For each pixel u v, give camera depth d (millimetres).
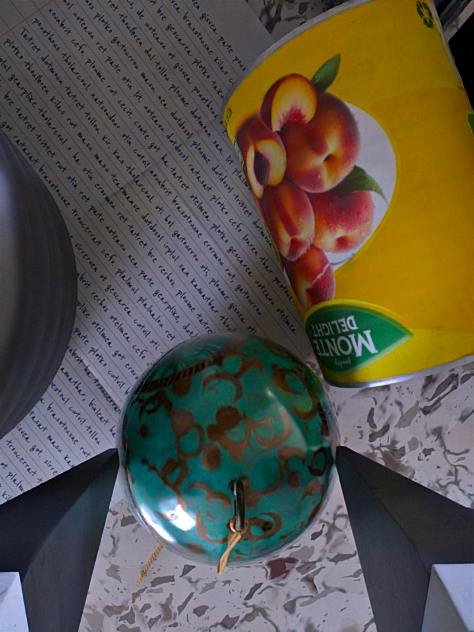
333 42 119
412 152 119
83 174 187
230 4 191
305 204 131
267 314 193
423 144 119
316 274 136
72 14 186
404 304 123
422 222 120
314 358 195
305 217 132
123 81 188
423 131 119
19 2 185
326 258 132
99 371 188
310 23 119
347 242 126
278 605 195
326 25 118
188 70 190
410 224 120
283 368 134
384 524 92
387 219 121
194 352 137
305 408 129
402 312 123
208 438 118
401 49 119
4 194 111
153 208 189
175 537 124
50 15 186
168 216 190
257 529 120
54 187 186
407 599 81
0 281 109
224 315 192
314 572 196
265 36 192
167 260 190
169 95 189
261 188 145
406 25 120
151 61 189
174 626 192
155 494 122
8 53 185
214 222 191
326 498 134
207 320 191
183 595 192
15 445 186
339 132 121
